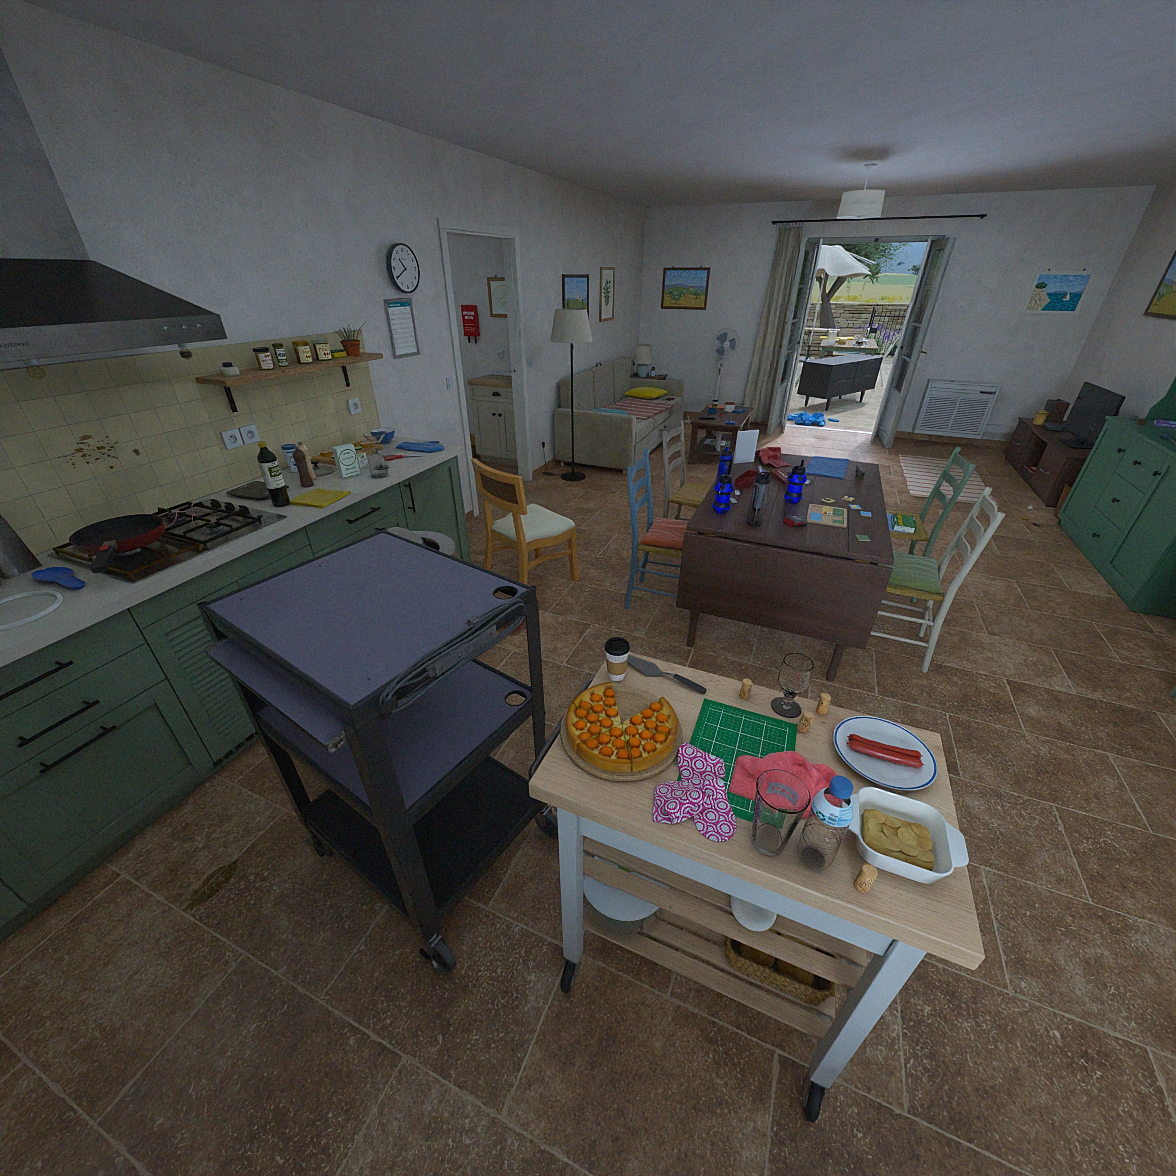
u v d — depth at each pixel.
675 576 2.970
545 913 1.683
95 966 1.553
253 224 2.326
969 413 6.026
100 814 1.741
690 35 1.807
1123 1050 1.388
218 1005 1.470
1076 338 5.517
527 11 1.643
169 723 1.879
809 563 2.306
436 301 3.480
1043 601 3.293
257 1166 1.205
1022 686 2.613
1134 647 2.888
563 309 4.602
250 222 2.313
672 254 6.626
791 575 2.363
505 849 1.705
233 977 1.529
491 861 1.651
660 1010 1.462
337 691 1.056
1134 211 4.939
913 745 1.141
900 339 5.776
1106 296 5.268
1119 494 3.524
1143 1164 1.210
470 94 2.406
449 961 1.489
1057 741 2.306
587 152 3.554
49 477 1.864
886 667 2.738
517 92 2.379
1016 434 5.599
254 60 2.026
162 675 1.822
